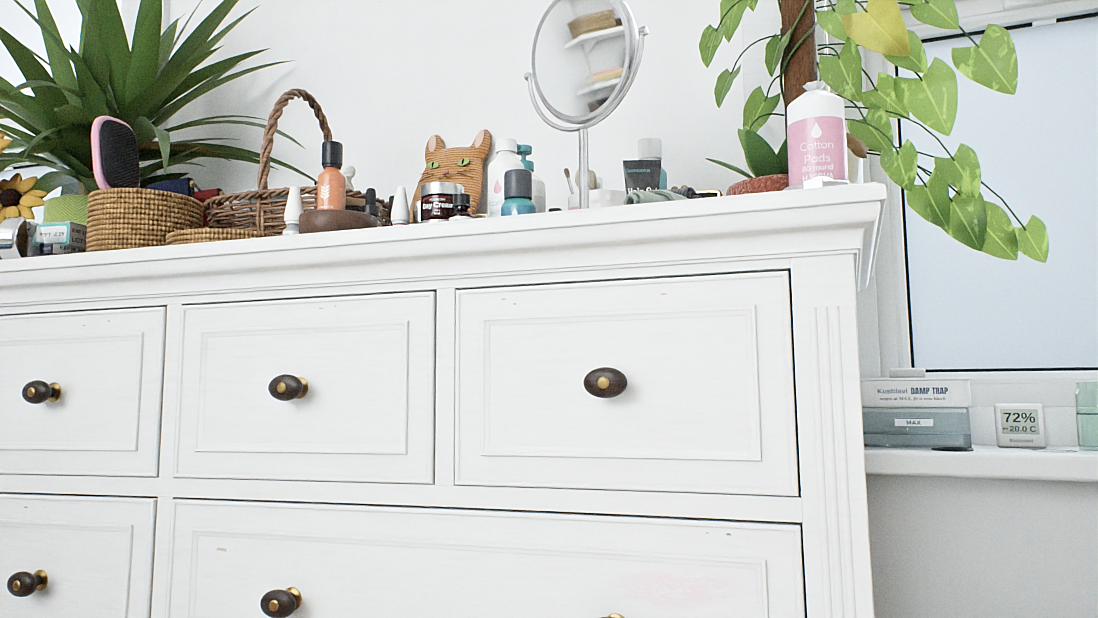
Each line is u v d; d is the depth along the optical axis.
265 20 1.723
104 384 1.031
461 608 0.838
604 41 1.007
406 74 1.591
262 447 0.939
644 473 0.788
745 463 0.757
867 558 0.714
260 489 0.937
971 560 1.180
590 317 0.820
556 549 0.806
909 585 1.203
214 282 0.983
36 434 1.061
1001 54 1.054
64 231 1.202
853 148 1.019
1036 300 1.337
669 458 0.778
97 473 1.017
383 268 0.904
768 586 0.739
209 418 0.971
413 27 1.596
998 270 1.360
